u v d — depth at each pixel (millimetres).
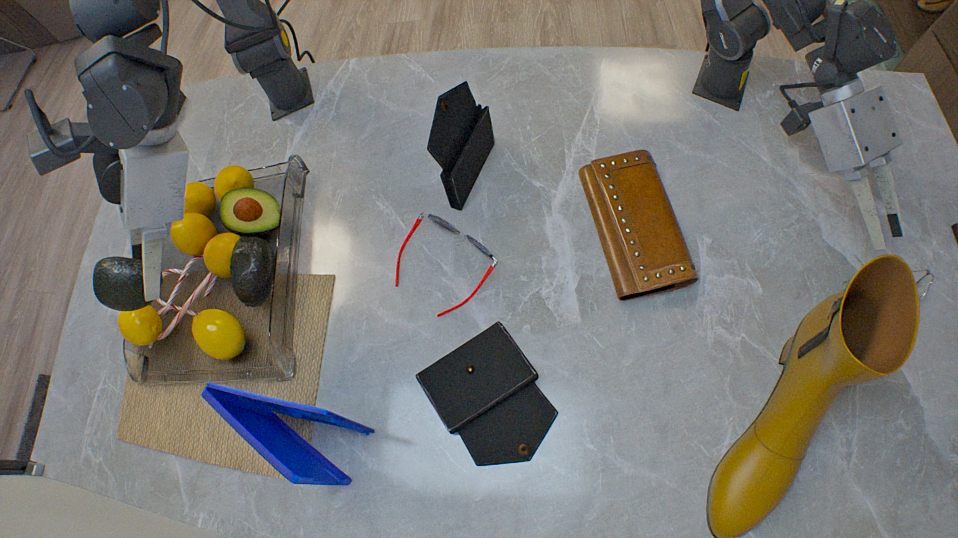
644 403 574
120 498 601
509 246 675
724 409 556
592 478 550
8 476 580
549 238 672
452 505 559
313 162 775
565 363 606
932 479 473
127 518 499
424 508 561
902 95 687
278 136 809
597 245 659
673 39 1776
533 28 1876
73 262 1777
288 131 809
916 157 640
